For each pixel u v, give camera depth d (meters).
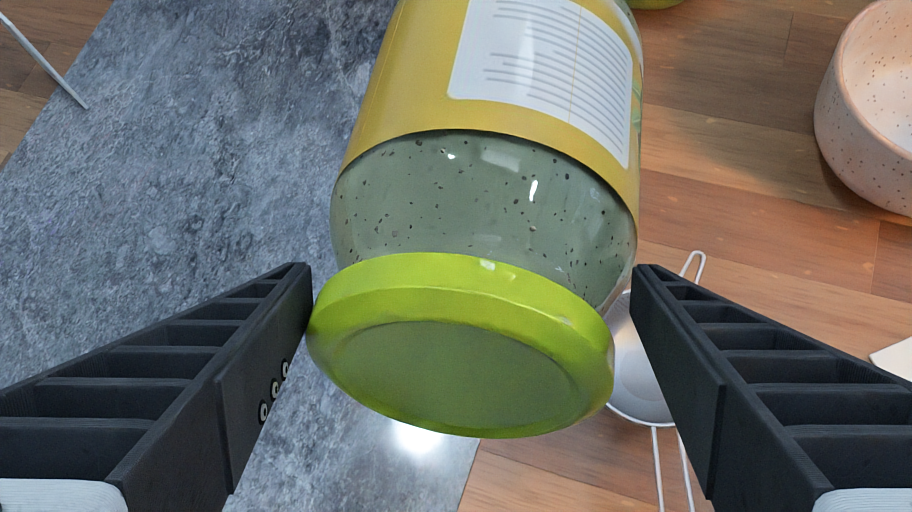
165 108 0.531
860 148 0.384
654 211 0.451
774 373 0.107
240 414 0.109
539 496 0.390
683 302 0.129
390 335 0.136
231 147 0.508
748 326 0.118
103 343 0.457
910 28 0.427
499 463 0.400
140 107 0.534
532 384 0.143
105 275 0.478
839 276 0.420
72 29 0.580
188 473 0.091
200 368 0.108
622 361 0.415
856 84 0.447
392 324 0.133
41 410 0.098
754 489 0.089
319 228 0.473
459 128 0.140
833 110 0.395
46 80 0.560
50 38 0.578
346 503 0.398
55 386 0.097
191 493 0.092
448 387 0.150
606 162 0.147
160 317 0.460
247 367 0.112
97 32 0.571
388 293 0.127
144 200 0.499
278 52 0.540
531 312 0.125
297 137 0.505
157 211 0.494
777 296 0.420
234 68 0.538
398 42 0.168
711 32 0.503
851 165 0.398
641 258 0.439
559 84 0.150
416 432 0.410
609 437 0.398
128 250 0.484
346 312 0.133
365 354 0.144
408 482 0.399
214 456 0.101
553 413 0.152
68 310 0.470
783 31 0.496
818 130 0.419
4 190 0.517
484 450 0.404
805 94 0.473
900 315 0.406
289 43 0.542
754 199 0.447
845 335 0.406
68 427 0.086
